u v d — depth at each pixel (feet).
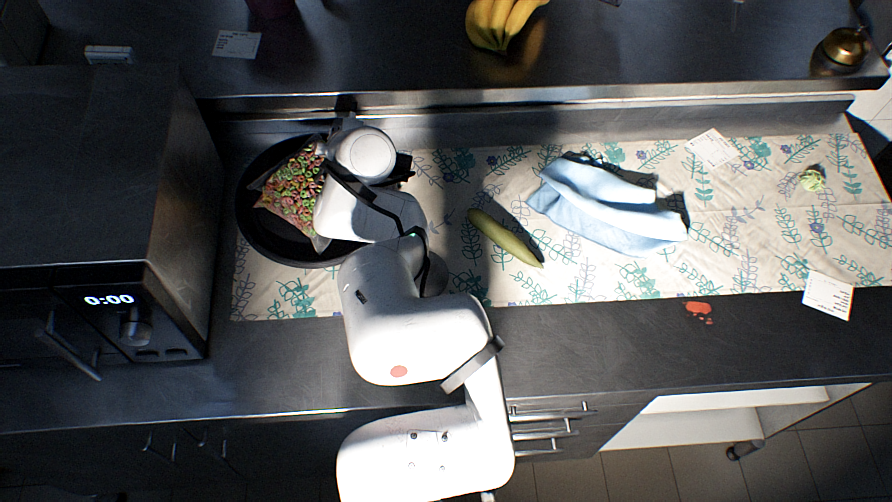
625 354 3.625
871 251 4.020
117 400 3.385
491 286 3.794
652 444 5.643
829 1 4.410
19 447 3.869
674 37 4.178
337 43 4.030
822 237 4.056
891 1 4.071
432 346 2.042
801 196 4.205
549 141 4.350
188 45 3.969
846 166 4.341
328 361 3.534
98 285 2.672
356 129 2.690
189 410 3.374
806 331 3.740
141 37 3.986
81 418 3.332
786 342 3.701
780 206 4.159
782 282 3.887
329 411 3.405
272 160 4.090
